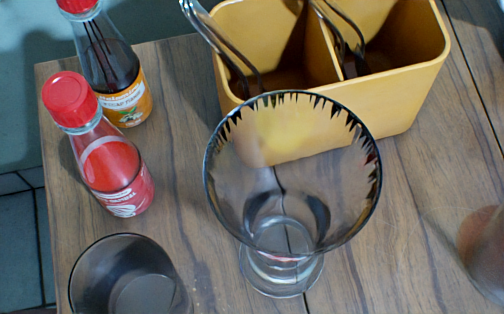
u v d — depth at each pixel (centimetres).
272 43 48.5
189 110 52.3
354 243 47.8
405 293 46.3
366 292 46.4
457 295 46.1
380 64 53.0
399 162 50.1
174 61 54.1
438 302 46.0
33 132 107.9
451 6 55.5
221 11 42.9
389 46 51.8
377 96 42.8
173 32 89.5
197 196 49.5
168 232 48.5
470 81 52.7
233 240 48.1
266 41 48.1
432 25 42.6
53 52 87.9
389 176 49.7
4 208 128.8
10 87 93.7
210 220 48.7
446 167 49.9
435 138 50.8
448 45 40.8
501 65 53.1
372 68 52.9
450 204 48.7
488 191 49.0
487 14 55.1
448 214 48.4
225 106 43.6
